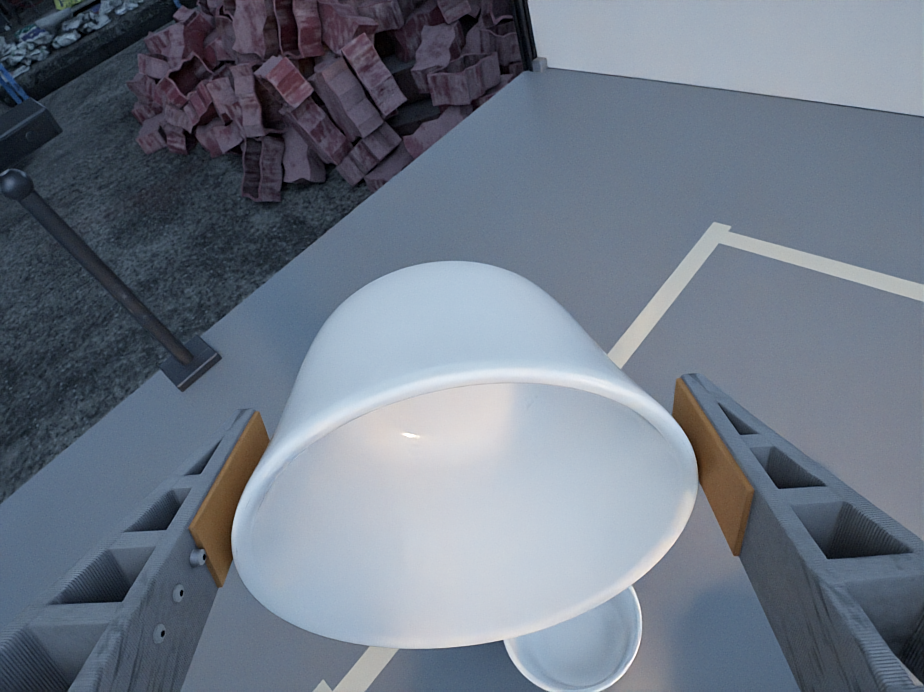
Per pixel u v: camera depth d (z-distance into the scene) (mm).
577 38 867
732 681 350
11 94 5938
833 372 462
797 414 448
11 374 2345
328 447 140
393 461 155
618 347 538
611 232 643
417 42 2436
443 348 86
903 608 71
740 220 600
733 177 646
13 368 2370
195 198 2916
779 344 492
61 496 616
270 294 748
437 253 706
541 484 147
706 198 636
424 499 152
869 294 499
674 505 110
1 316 2697
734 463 90
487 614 134
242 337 706
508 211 721
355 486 143
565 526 138
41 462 1936
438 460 159
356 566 131
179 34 3160
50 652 77
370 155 2320
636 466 120
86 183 3495
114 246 2828
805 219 576
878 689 58
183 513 91
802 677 74
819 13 625
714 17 707
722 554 398
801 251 551
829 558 85
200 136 3080
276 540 110
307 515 124
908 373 443
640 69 830
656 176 685
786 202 598
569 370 83
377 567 134
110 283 586
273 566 109
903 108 632
